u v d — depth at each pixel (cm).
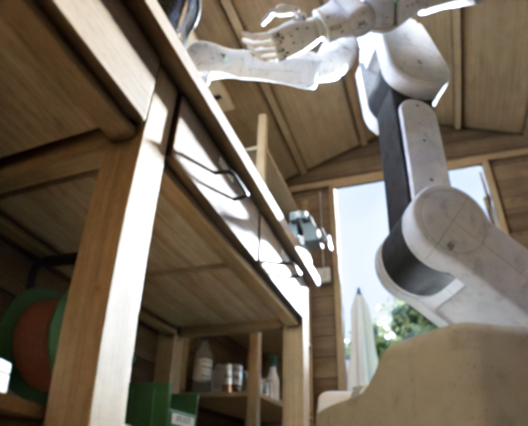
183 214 84.8
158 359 150.7
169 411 93.1
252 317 142.0
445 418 42.1
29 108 63.2
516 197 248.7
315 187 293.3
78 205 86.6
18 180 76.4
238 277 114.9
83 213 89.2
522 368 44.3
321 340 243.4
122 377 51.8
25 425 47.9
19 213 89.6
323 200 290.3
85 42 53.4
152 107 69.7
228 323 151.5
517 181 253.5
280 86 244.6
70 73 55.0
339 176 296.0
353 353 532.9
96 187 63.0
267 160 215.7
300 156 293.8
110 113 61.6
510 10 198.1
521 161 259.1
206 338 175.4
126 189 60.7
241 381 164.8
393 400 48.9
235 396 151.7
